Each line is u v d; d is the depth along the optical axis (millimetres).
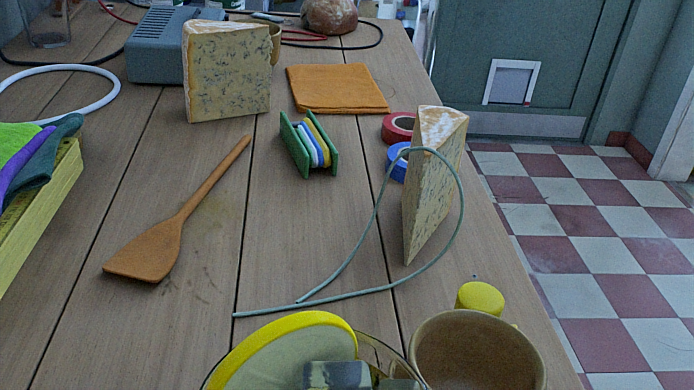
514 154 2535
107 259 459
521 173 2401
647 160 2506
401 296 454
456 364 375
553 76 2489
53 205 496
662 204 2296
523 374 342
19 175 455
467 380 375
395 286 463
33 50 800
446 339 363
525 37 2377
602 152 2630
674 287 1868
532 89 2508
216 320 416
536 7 2308
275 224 517
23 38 835
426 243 513
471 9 2292
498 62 2423
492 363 365
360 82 789
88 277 440
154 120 660
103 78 743
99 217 502
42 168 453
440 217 534
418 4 1498
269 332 185
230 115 679
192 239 489
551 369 405
